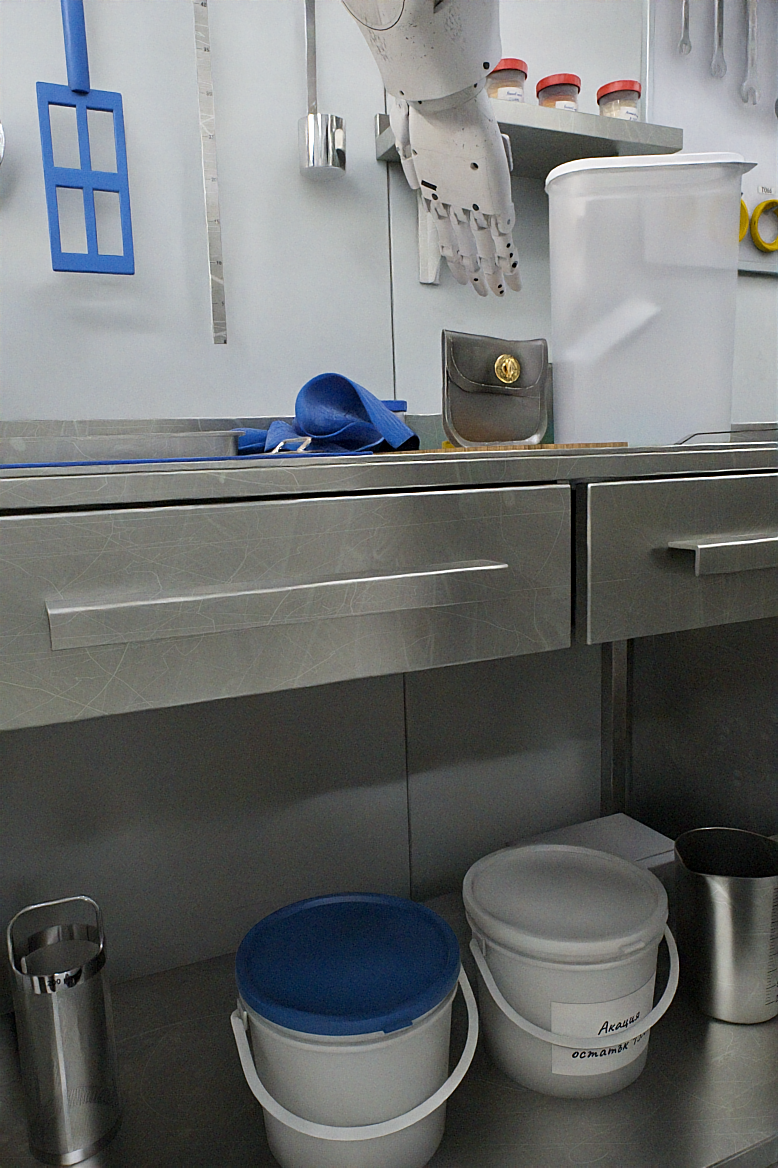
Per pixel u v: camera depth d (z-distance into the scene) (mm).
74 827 1105
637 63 1314
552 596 636
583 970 838
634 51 1309
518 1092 892
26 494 476
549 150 1147
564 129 1083
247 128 1084
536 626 633
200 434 820
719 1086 891
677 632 1334
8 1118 882
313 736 1231
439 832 1343
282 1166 806
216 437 834
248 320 1116
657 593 678
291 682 557
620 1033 869
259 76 1082
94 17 995
